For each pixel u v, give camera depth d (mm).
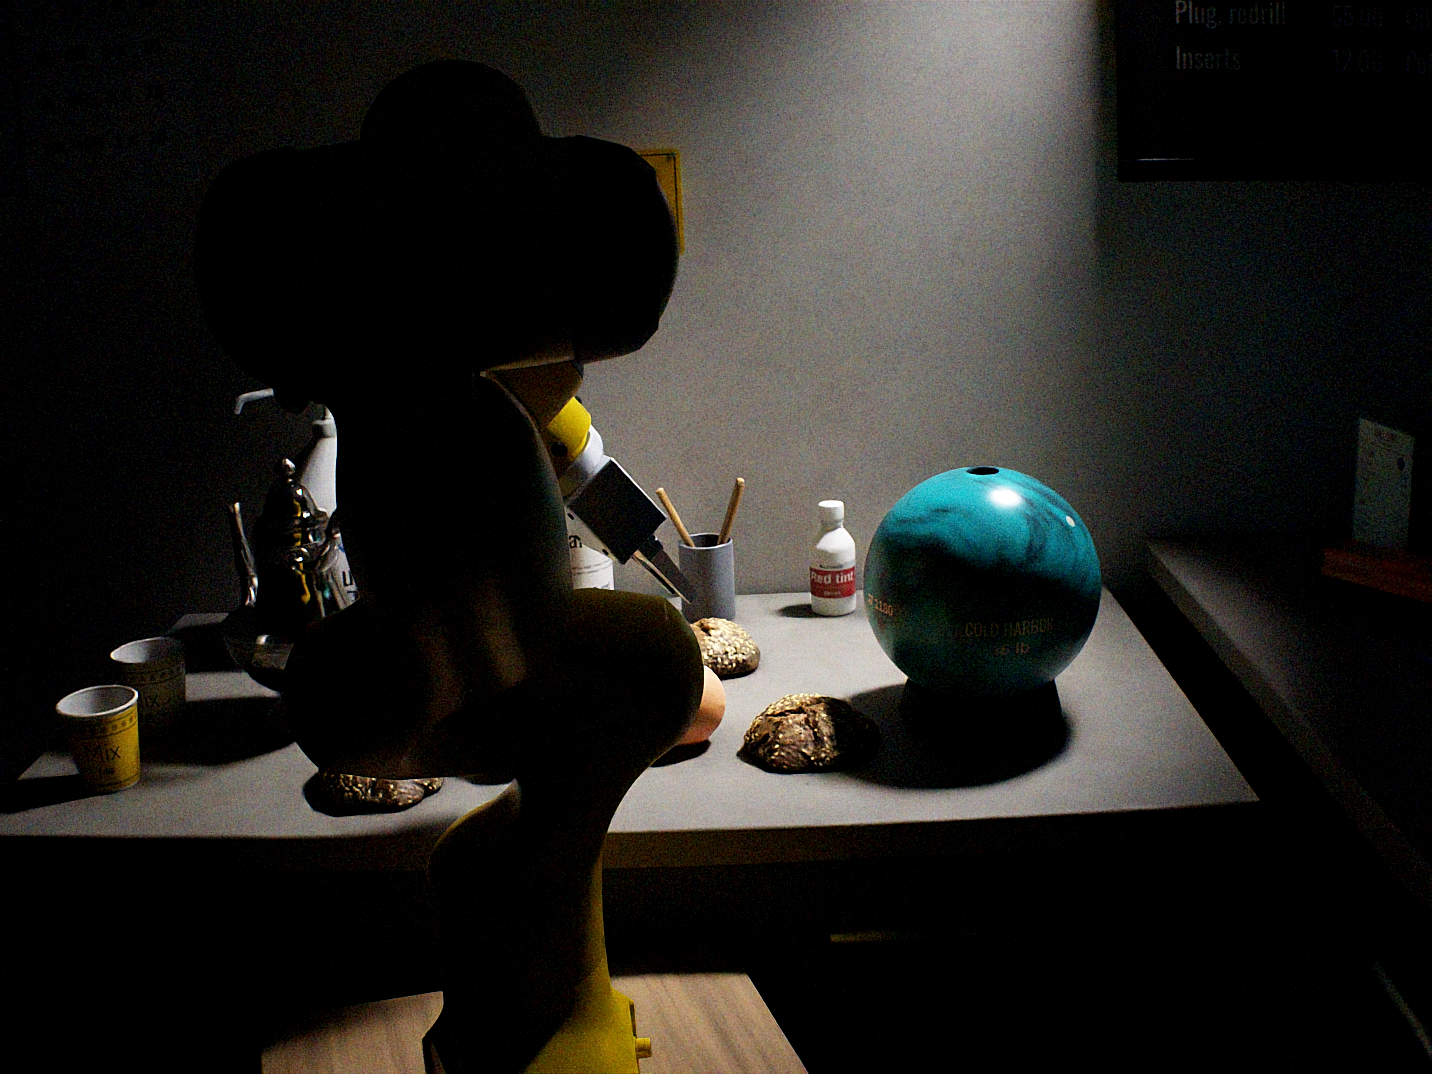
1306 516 1752
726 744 1364
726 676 1527
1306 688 1283
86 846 1225
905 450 1740
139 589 1807
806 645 1602
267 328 637
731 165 1653
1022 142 1638
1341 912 1181
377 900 1255
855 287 1688
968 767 1290
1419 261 1661
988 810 1209
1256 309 1683
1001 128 1634
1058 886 1239
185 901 1262
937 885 1240
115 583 1806
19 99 1638
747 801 1250
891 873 1238
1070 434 1730
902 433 1734
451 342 649
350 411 663
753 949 1261
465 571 675
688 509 1765
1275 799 1825
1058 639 1289
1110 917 1247
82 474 1767
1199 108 1615
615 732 881
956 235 1669
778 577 1786
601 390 1727
